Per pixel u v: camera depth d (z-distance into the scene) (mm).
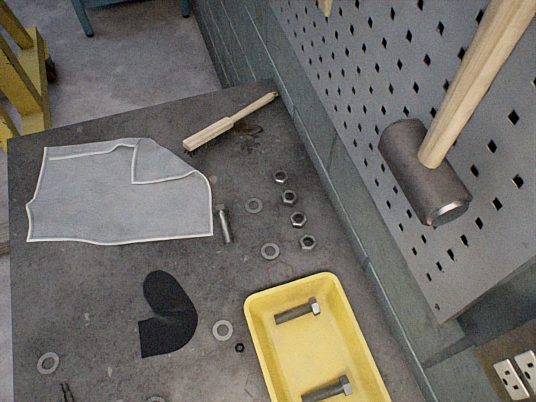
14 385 729
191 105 1058
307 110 906
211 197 921
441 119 344
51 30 2328
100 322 784
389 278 726
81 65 2191
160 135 1009
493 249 412
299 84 910
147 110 1048
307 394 707
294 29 790
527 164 342
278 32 953
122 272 834
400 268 672
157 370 743
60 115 2018
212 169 960
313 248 855
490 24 267
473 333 520
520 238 372
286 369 741
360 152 653
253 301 770
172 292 811
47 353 753
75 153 977
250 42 1244
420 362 705
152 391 726
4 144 1357
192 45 2273
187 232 877
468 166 414
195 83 2131
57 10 2416
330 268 841
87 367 745
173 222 889
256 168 962
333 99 700
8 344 1484
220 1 1521
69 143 995
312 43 772
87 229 878
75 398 719
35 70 1791
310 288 797
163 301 802
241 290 817
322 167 914
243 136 1009
